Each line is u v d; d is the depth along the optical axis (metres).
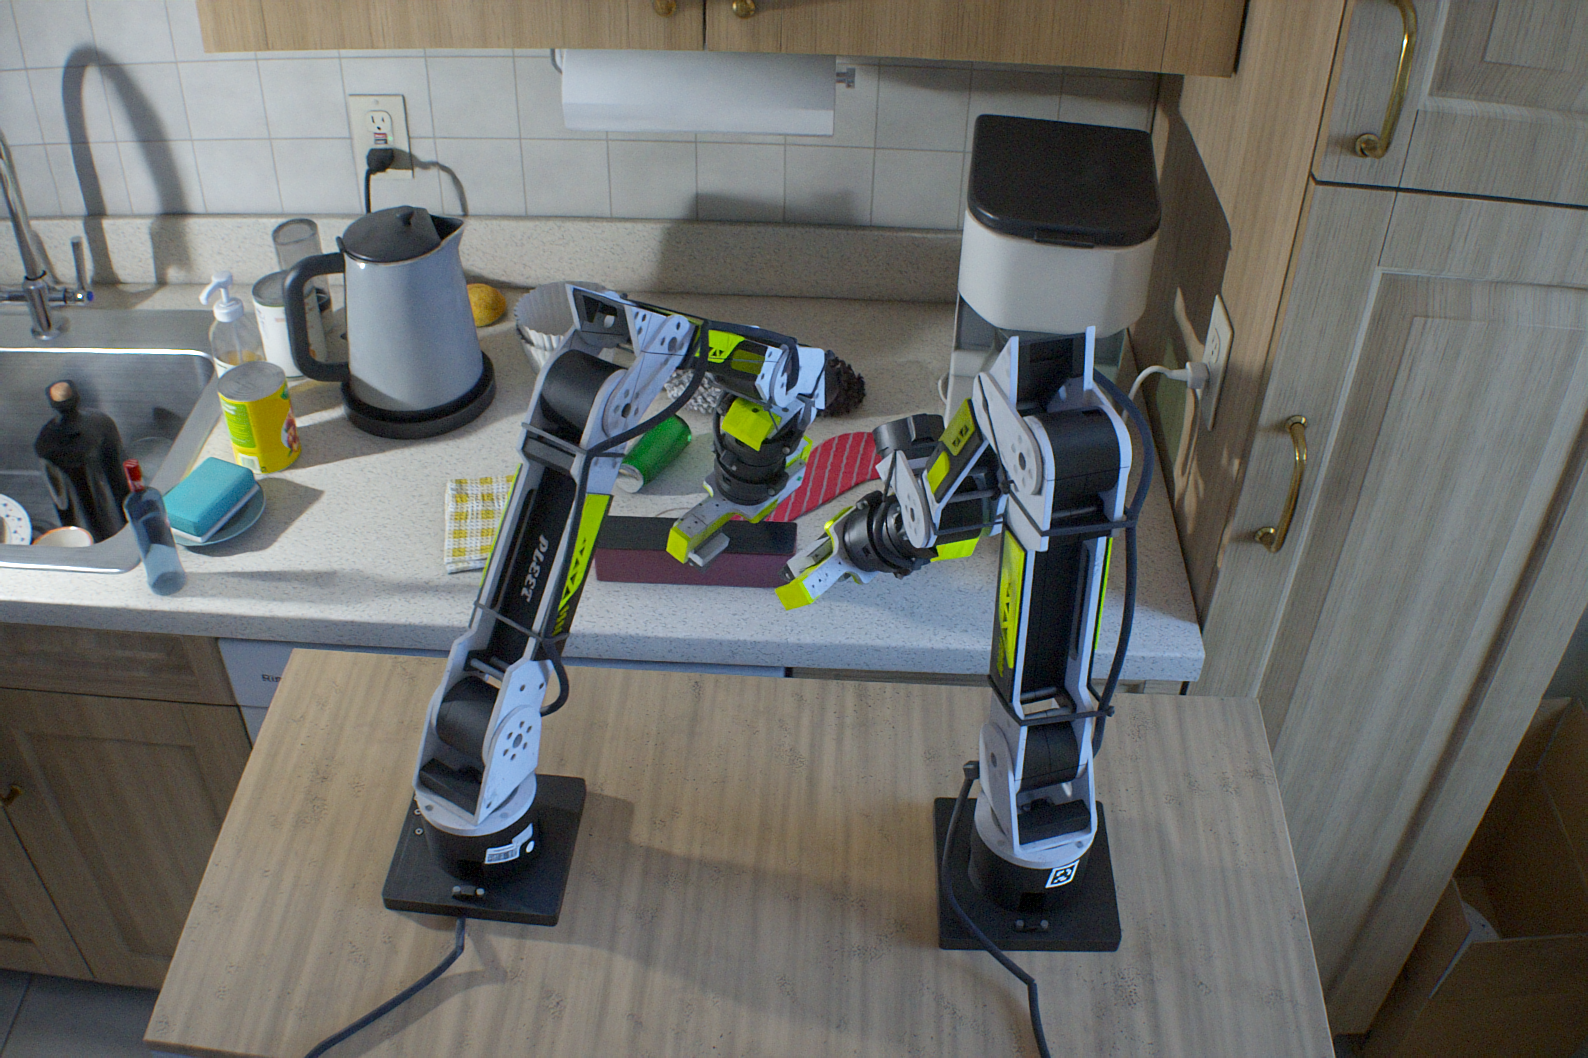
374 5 1.357
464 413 1.669
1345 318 1.217
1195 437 1.510
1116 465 0.949
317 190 1.840
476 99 1.755
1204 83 1.495
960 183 1.803
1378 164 1.125
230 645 1.503
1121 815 1.238
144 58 1.723
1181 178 1.596
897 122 1.755
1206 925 1.151
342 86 1.747
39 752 1.673
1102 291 1.412
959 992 1.104
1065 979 1.113
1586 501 1.328
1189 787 1.262
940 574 1.503
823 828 1.225
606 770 1.268
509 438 1.664
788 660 1.444
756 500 1.392
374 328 1.592
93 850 1.789
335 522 1.547
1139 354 1.800
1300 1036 1.070
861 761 1.282
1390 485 1.329
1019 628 1.027
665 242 1.859
